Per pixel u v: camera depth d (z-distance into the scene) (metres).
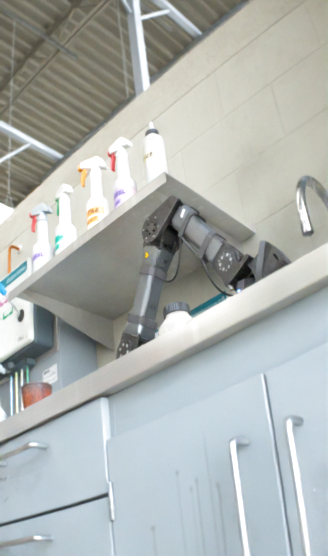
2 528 1.193
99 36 6.741
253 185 1.781
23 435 1.212
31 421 1.178
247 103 1.880
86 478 1.040
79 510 1.033
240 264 1.169
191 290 1.863
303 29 1.777
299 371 0.786
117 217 1.529
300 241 1.609
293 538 0.727
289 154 1.708
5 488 1.217
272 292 0.833
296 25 1.803
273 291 0.832
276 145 1.752
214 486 0.839
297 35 1.790
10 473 1.216
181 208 1.340
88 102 7.584
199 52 2.118
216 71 2.026
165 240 1.377
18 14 6.244
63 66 7.055
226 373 0.901
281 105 1.773
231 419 0.848
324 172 1.603
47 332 1.986
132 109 2.330
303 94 1.719
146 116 2.251
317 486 0.723
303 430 0.759
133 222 1.602
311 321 0.815
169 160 2.091
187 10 6.522
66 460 1.092
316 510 0.715
